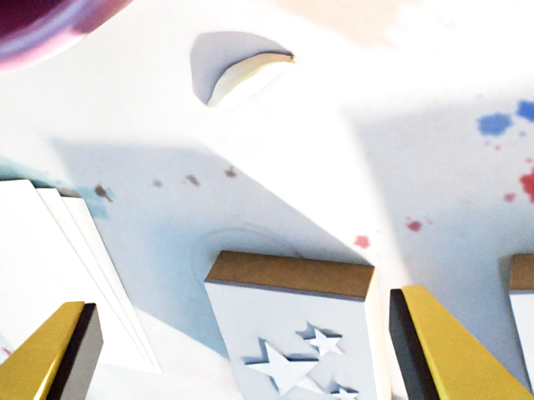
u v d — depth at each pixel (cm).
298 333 30.1
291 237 29.5
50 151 31.3
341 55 22.9
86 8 9.4
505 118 22.3
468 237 26.1
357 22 21.9
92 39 26.1
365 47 22.4
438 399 8.6
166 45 25.1
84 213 33.3
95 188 31.9
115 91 27.5
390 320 11.0
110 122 28.7
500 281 27.0
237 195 28.9
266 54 23.7
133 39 25.4
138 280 35.6
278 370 32.3
